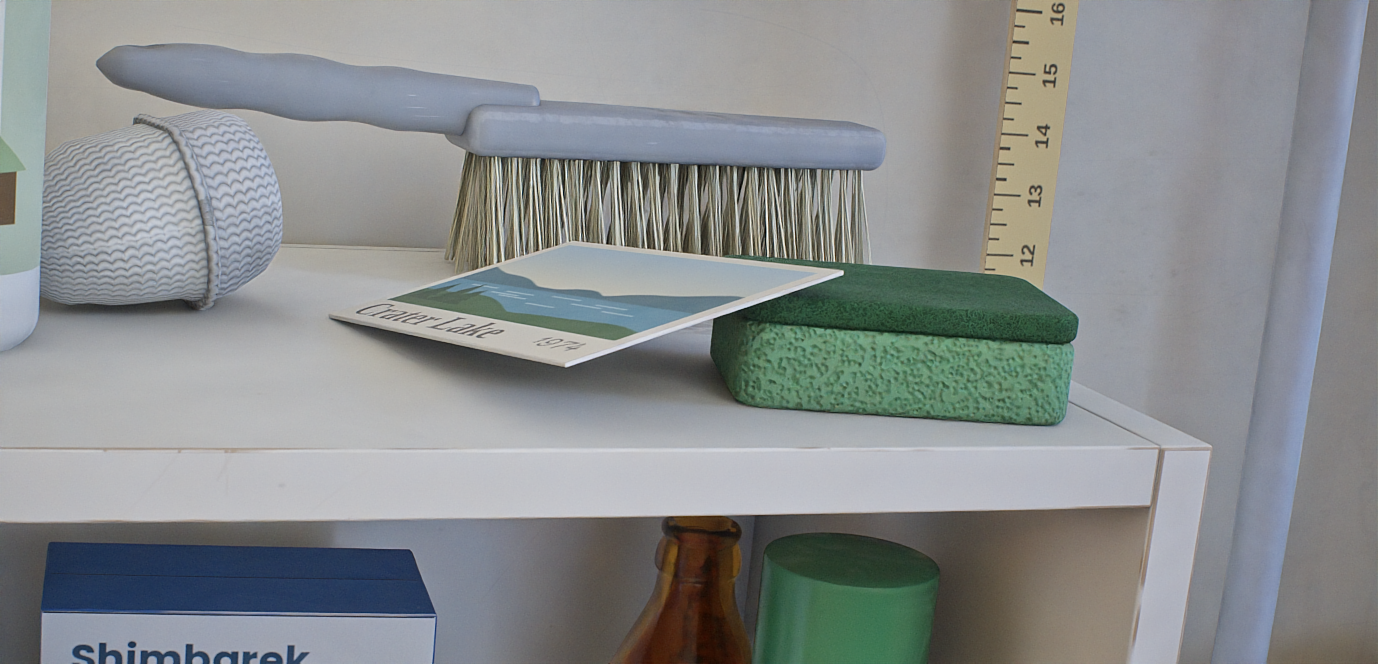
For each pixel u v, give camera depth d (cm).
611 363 60.0
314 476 48.2
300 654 62.9
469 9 78.1
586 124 70.1
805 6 82.9
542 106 70.1
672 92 81.7
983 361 56.5
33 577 73.0
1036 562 62.4
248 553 67.7
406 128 68.5
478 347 54.5
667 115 71.9
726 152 72.5
